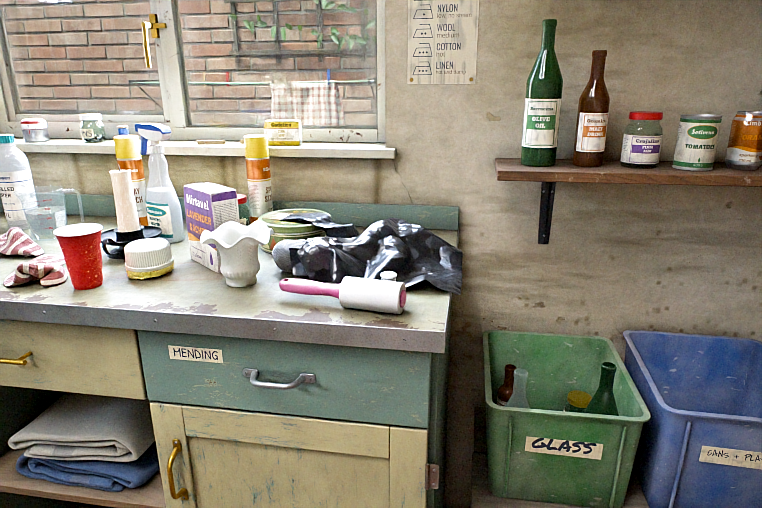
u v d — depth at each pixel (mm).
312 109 2666
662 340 1348
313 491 1007
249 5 2852
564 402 1438
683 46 1175
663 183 1090
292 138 1397
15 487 1206
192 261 1150
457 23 1237
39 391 1413
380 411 919
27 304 947
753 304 1318
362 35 2786
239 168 1439
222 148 1398
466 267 1415
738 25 1145
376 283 882
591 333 1412
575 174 1114
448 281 1015
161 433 1018
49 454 1182
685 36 1168
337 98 2669
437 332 827
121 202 1162
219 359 942
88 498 1176
